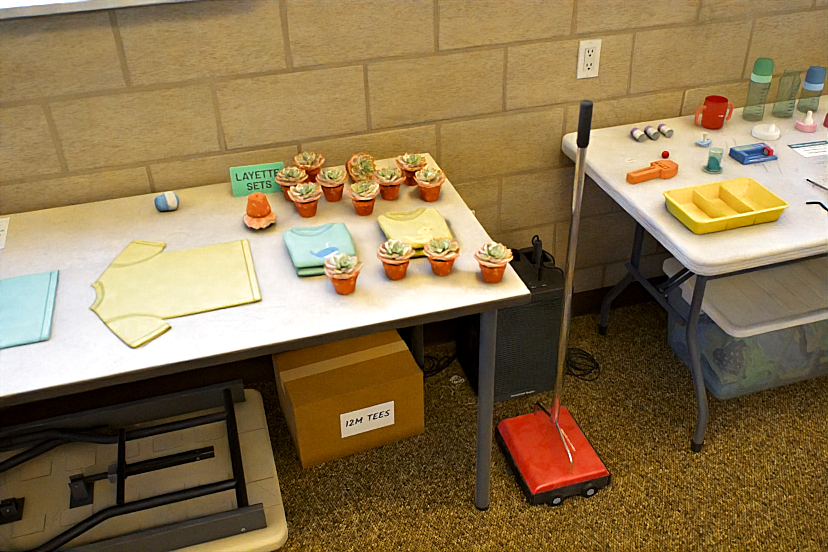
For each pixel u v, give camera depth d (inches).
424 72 86.60
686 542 80.65
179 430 92.99
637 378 101.43
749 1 93.55
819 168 85.28
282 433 94.68
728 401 97.57
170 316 65.32
